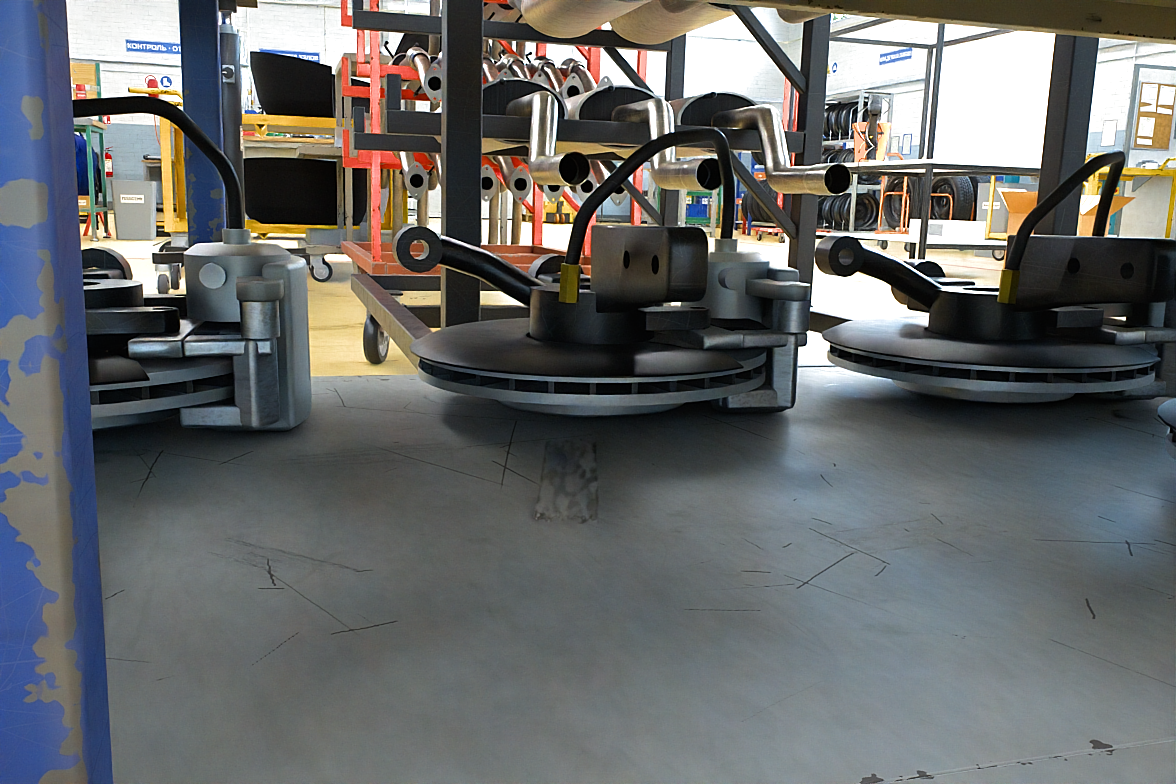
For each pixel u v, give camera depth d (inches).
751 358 28.51
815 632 15.38
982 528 20.70
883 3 37.98
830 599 16.69
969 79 283.58
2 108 6.87
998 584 17.60
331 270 189.25
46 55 6.98
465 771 11.37
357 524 19.74
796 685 13.65
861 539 19.77
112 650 14.06
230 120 155.56
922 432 29.50
